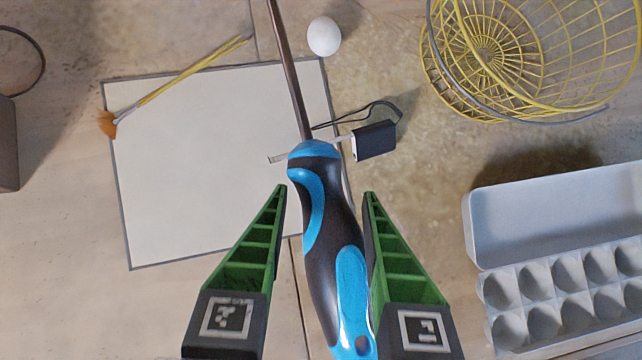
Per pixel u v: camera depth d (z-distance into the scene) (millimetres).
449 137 544
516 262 502
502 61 573
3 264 418
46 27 459
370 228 180
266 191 481
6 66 445
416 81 545
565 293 510
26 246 425
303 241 202
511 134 565
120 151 454
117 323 432
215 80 487
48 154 441
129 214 447
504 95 572
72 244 434
